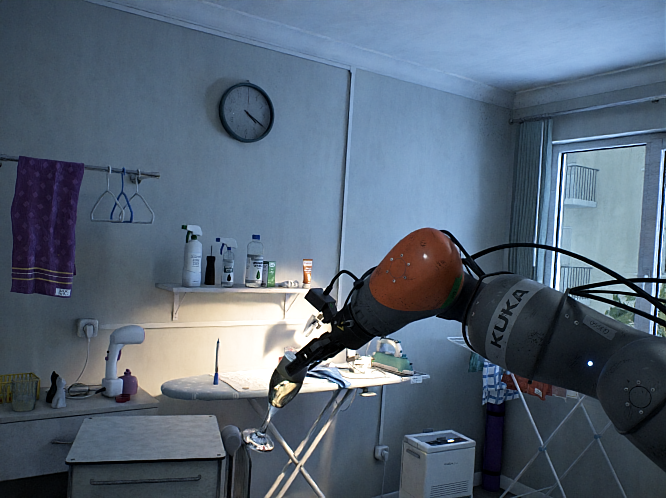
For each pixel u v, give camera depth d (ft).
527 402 12.503
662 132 10.760
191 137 9.110
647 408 2.135
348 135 10.683
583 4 8.162
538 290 2.735
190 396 7.760
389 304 3.195
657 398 2.122
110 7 8.343
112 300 8.560
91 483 5.595
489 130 12.770
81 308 8.331
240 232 9.632
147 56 8.690
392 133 11.294
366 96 10.918
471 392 12.804
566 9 8.360
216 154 9.347
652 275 10.720
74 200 7.338
